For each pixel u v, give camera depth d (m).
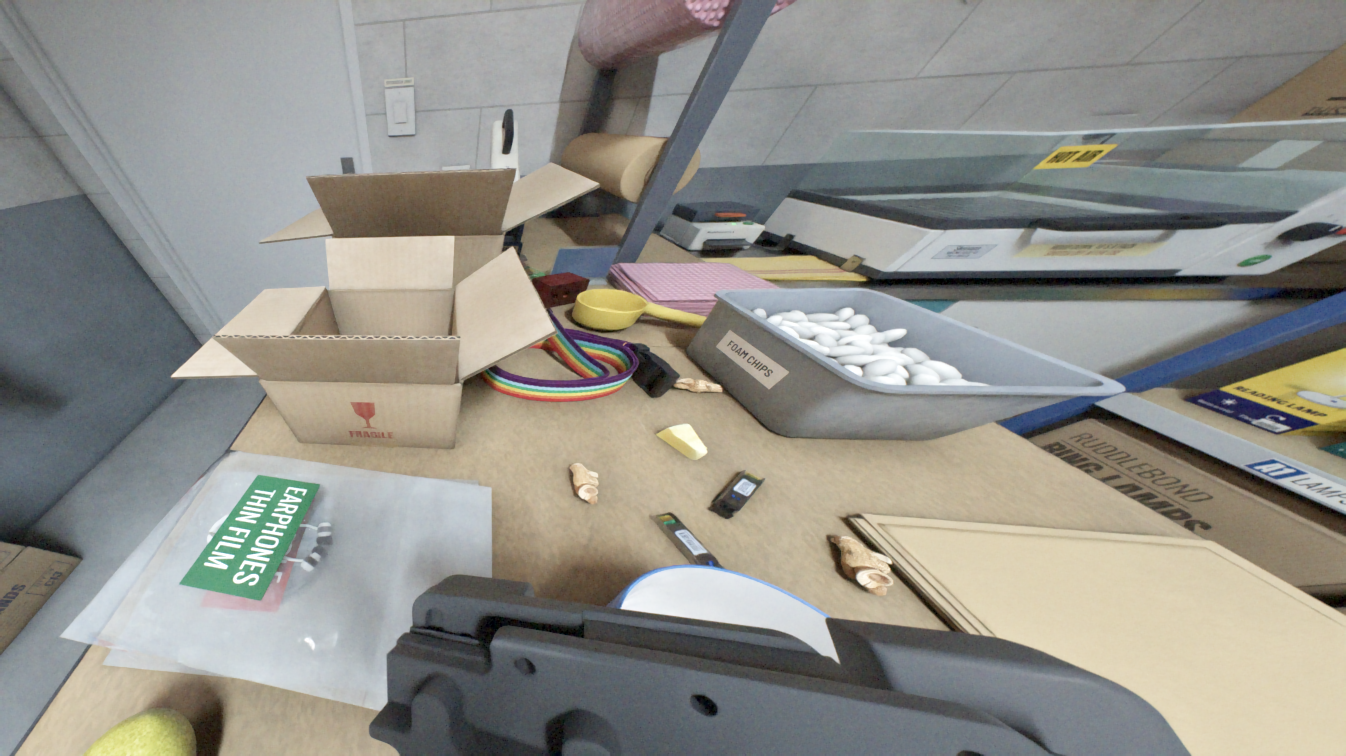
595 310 0.471
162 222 1.362
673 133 0.527
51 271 1.135
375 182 0.343
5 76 0.969
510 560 0.248
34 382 1.103
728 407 0.363
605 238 0.883
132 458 1.334
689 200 1.054
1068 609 0.200
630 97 0.877
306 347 0.206
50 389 1.149
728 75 0.461
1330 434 0.649
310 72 0.949
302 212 1.274
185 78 0.987
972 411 0.267
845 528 0.255
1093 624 0.194
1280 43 0.711
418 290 0.400
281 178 1.183
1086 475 0.280
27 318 1.076
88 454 1.284
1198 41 0.719
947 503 0.266
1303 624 0.189
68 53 0.967
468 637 0.061
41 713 0.195
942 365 0.303
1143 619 0.194
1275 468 0.628
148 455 1.343
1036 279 0.685
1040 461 0.292
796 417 0.305
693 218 0.909
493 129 0.800
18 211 1.040
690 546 0.242
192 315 1.677
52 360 1.151
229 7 0.863
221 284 1.588
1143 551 0.223
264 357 0.224
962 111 0.839
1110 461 0.794
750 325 0.346
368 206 0.378
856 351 0.324
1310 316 0.608
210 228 1.363
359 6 0.795
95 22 0.910
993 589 0.210
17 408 1.063
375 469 0.320
